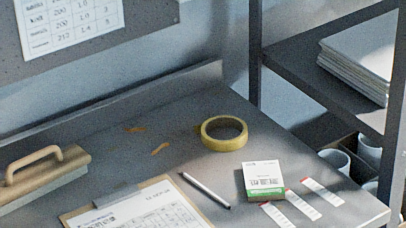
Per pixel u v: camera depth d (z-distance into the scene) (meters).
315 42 1.847
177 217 1.509
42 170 1.568
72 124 1.684
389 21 1.770
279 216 1.510
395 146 1.525
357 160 2.021
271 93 2.057
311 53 1.810
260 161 1.618
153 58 1.782
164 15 1.697
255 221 1.502
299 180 1.590
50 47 1.570
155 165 1.640
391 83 1.472
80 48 1.615
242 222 1.501
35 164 1.583
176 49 1.807
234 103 1.805
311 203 1.537
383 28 1.746
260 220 1.504
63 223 1.507
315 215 1.510
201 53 1.856
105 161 1.655
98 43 1.634
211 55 1.877
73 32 1.584
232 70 1.939
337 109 1.659
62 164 1.581
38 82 1.639
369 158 2.036
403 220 1.948
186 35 1.805
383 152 1.561
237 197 1.556
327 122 2.245
